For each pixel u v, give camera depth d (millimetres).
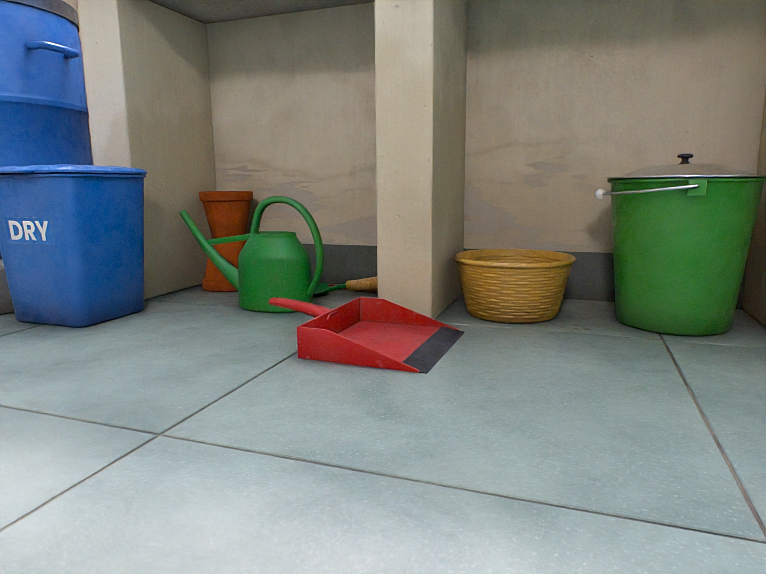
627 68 1128
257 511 445
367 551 395
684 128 1112
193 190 1420
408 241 1027
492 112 1233
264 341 931
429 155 985
